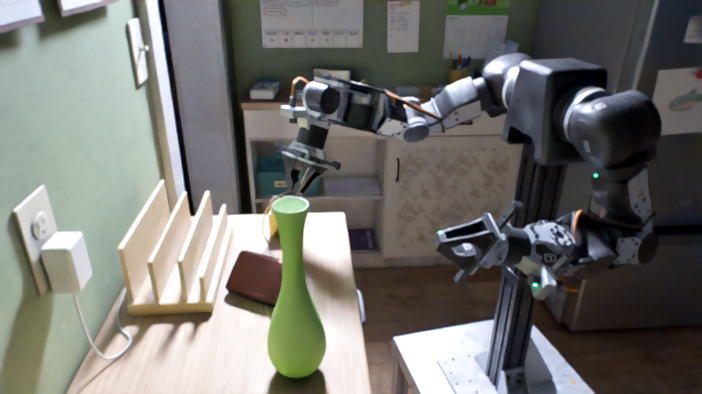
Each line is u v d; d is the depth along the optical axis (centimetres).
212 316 79.2
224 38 188.2
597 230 82.6
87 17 75.4
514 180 233.3
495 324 117.2
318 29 220.7
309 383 67.2
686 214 182.3
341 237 101.7
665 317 203.4
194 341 74.1
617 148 74.6
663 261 190.7
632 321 202.9
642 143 76.0
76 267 61.1
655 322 204.2
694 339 208.6
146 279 84.1
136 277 79.7
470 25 225.4
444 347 134.7
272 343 64.8
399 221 237.5
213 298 80.3
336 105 98.1
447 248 70.5
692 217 182.9
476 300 230.3
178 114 231.3
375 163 250.9
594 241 79.0
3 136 54.0
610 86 171.2
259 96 209.6
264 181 228.0
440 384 123.1
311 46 223.7
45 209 61.3
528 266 73.3
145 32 99.7
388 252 244.9
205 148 199.9
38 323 59.9
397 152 222.2
